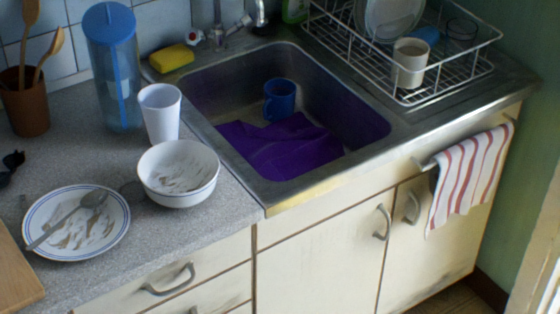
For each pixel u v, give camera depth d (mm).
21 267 1353
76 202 1490
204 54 1891
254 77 1959
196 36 1811
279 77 1998
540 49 1821
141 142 1637
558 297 2221
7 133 1658
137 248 1412
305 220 1664
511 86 1798
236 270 1627
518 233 2130
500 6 1878
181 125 1681
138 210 1485
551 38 1782
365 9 1807
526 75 1831
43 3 1632
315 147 1830
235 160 1596
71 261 1388
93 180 1548
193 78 1850
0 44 1632
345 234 1792
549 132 1894
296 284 1798
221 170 1572
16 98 1565
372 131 1764
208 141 1639
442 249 2130
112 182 1544
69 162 1588
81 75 1788
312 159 1827
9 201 1502
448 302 2380
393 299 2139
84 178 1552
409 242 1996
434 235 2053
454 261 2221
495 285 2305
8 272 1345
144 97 1593
